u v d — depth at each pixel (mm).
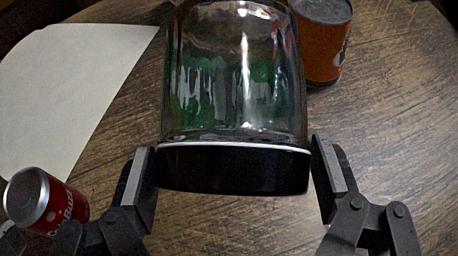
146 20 461
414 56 282
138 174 127
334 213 97
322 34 237
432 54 271
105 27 488
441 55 263
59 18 1610
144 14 470
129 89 404
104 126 392
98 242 110
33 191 271
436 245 196
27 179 280
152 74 403
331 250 74
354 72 308
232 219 292
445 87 248
